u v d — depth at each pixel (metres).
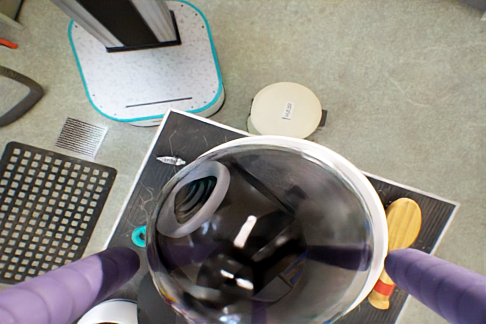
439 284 0.062
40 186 1.122
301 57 1.152
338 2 1.142
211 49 0.873
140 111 0.875
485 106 1.229
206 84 0.882
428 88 1.203
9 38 1.071
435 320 1.310
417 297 0.069
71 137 1.114
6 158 1.104
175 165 0.378
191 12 0.858
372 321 0.434
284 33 1.138
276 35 1.137
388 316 0.435
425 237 0.428
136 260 0.086
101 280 0.068
